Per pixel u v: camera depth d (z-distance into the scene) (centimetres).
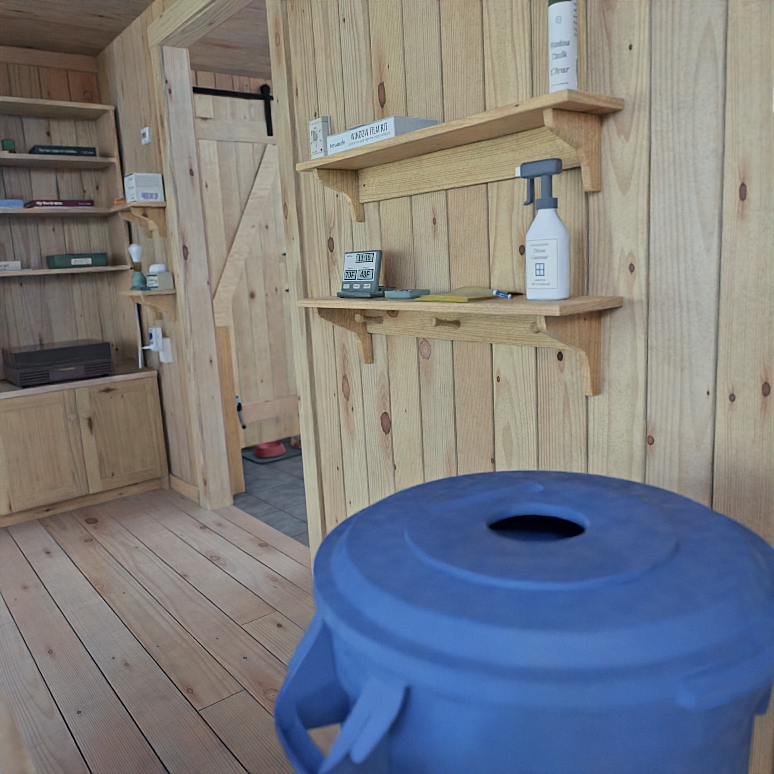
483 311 131.5
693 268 117.8
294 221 214.4
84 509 323.0
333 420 217.8
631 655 62.5
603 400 136.6
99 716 170.0
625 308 129.5
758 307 110.3
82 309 350.5
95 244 350.9
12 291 329.5
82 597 234.1
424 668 64.7
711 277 115.6
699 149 113.7
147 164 308.2
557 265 127.5
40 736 163.6
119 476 329.1
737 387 115.1
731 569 73.6
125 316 353.9
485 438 164.9
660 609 66.4
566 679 60.7
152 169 304.4
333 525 228.3
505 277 151.8
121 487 337.2
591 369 133.8
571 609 67.5
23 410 300.1
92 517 311.6
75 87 337.5
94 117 337.4
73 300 347.3
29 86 324.9
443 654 65.6
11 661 196.8
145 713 170.3
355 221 187.4
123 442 329.3
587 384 135.0
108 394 321.6
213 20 251.6
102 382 319.0
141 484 343.4
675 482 127.0
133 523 301.3
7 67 318.6
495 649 64.3
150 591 235.9
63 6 274.0
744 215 109.8
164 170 289.8
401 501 100.6
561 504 93.0
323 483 229.1
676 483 126.8
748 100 106.5
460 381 168.6
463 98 153.1
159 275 298.3
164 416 343.2
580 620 65.3
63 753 157.3
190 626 211.2
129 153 324.1
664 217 120.5
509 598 70.3
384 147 151.5
